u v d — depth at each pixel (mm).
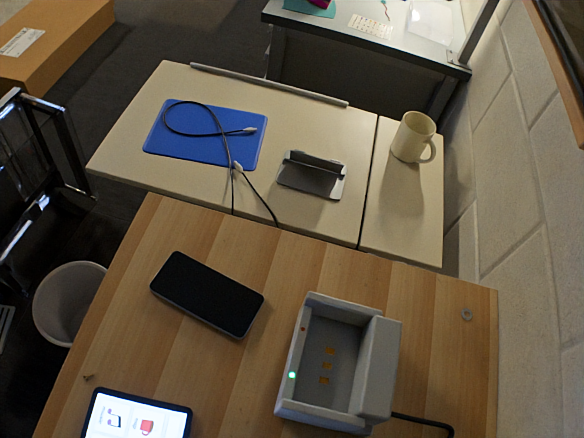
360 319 523
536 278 541
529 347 508
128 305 543
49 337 1065
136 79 2078
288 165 874
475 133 927
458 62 1045
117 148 841
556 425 401
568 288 462
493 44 921
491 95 876
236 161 853
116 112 1927
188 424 465
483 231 761
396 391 531
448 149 1104
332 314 529
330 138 945
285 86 1009
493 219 731
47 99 1919
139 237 602
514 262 616
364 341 508
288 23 1049
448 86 1116
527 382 486
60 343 1061
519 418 474
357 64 1182
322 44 1119
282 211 813
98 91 1993
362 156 929
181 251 601
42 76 1866
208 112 934
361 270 628
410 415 515
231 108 953
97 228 1569
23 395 1181
